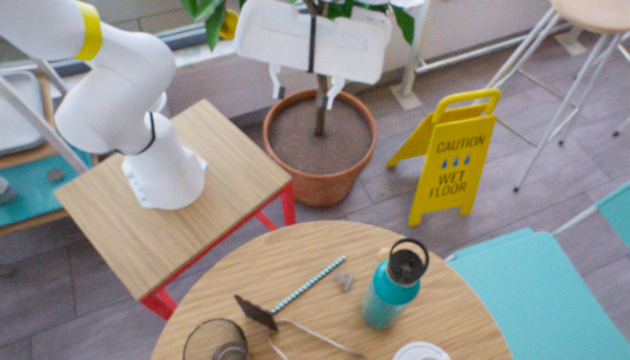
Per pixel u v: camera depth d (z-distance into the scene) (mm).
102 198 998
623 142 1951
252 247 817
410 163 1843
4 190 1333
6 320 1441
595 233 1698
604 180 1836
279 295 771
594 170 1861
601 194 1797
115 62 691
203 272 1549
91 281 1515
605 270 1617
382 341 736
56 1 616
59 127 662
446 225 1690
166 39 1468
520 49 1450
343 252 819
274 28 517
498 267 1112
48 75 1275
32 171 1441
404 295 576
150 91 730
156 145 808
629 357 1010
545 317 1048
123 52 691
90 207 984
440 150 1396
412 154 1724
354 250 823
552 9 1314
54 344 1403
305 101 1593
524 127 1975
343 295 775
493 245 1163
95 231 954
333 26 518
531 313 1052
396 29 1810
